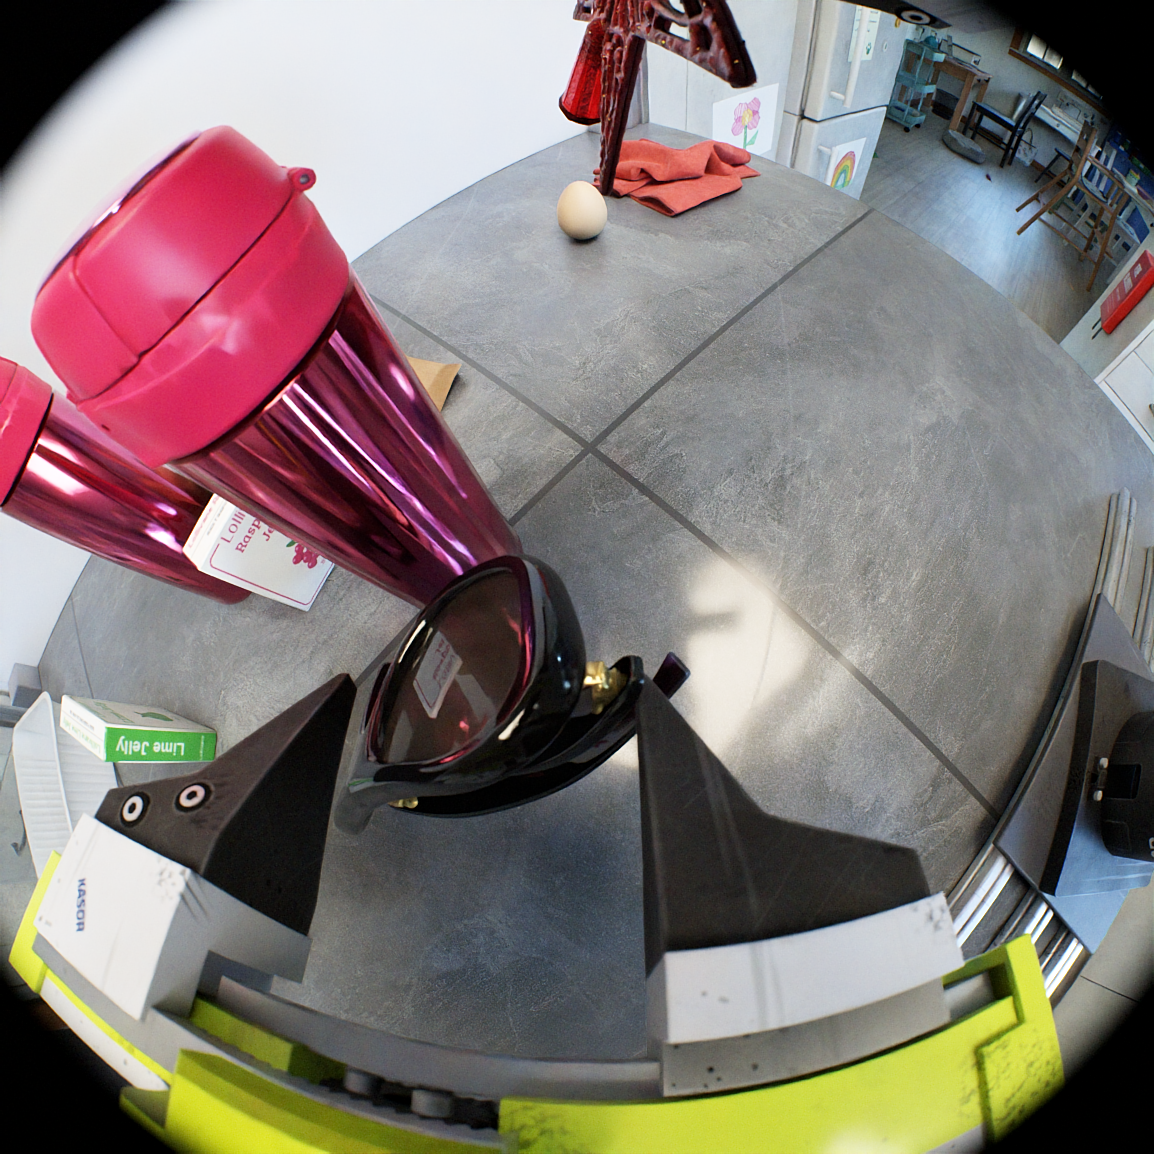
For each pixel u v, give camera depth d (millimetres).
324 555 132
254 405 68
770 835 54
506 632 92
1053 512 220
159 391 52
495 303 313
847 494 241
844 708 209
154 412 55
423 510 134
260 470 82
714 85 549
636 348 285
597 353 287
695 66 488
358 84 215
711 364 276
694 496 250
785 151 863
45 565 258
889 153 1666
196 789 59
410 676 112
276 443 79
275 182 50
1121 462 220
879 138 1744
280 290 59
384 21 172
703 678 222
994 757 186
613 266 314
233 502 93
